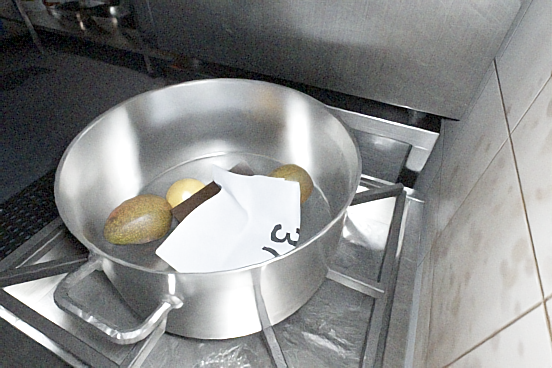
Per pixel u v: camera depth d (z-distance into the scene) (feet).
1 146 5.024
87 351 1.230
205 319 1.053
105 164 1.452
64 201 1.046
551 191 0.715
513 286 0.739
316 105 1.538
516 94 1.120
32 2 8.176
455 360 0.901
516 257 0.766
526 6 1.340
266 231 1.507
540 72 0.985
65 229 1.674
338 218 0.975
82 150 1.281
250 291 0.958
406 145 2.147
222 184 1.515
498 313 0.763
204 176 1.869
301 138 1.752
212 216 1.396
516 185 0.892
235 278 0.875
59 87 6.551
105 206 1.469
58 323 1.667
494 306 0.792
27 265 1.534
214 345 1.608
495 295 0.805
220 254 1.408
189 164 1.947
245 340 1.630
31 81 6.713
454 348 0.931
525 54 1.164
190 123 1.806
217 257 1.392
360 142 2.295
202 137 1.906
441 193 1.709
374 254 2.047
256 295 0.990
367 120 2.012
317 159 1.713
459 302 1.005
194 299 0.942
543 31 1.070
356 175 1.157
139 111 1.557
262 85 1.674
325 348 1.612
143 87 6.659
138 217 1.339
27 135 5.265
